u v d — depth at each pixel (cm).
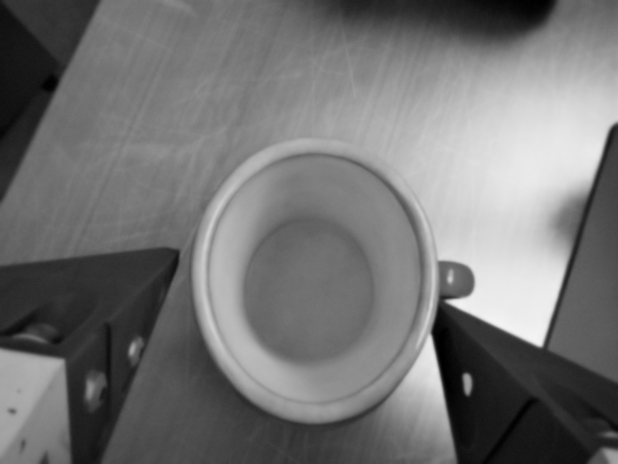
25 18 111.5
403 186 10.9
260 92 22.3
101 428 7.9
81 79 22.2
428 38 23.0
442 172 21.7
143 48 22.6
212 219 10.7
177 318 20.2
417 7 23.3
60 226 20.8
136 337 8.7
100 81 22.2
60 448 5.8
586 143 22.1
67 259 9.1
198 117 22.0
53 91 107.9
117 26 22.8
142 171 21.4
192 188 21.3
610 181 21.4
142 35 22.7
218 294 12.6
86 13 112.1
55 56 109.8
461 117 22.2
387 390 10.0
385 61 22.7
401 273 13.5
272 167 12.2
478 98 22.4
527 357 9.4
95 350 6.7
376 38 22.9
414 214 10.8
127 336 8.1
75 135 21.7
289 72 22.5
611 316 20.2
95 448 7.8
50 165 21.4
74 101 22.0
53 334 6.1
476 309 20.5
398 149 21.8
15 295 7.0
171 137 21.8
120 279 8.7
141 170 21.4
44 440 5.2
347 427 19.4
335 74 22.5
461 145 21.9
